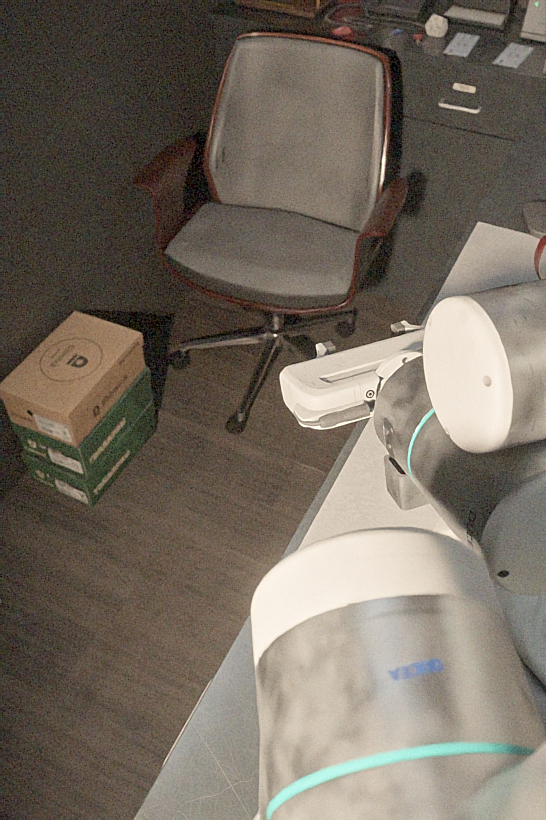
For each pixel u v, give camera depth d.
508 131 2.124
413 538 0.328
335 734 0.279
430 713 0.274
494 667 0.297
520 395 0.421
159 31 2.092
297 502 2.155
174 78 2.236
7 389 1.907
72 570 2.000
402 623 0.299
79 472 2.041
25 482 2.199
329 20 2.217
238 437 2.322
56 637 1.870
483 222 1.270
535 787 0.232
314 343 2.619
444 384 0.472
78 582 1.975
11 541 2.060
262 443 2.306
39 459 2.089
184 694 1.774
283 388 0.682
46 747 1.690
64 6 1.732
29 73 1.703
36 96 1.746
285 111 2.099
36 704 1.756
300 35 2.000
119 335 2.049
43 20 1.688
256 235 2.125
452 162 2.261
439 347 0.468
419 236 2.487
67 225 2.008
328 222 2.252
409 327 0.736
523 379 0.419
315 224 2.174
